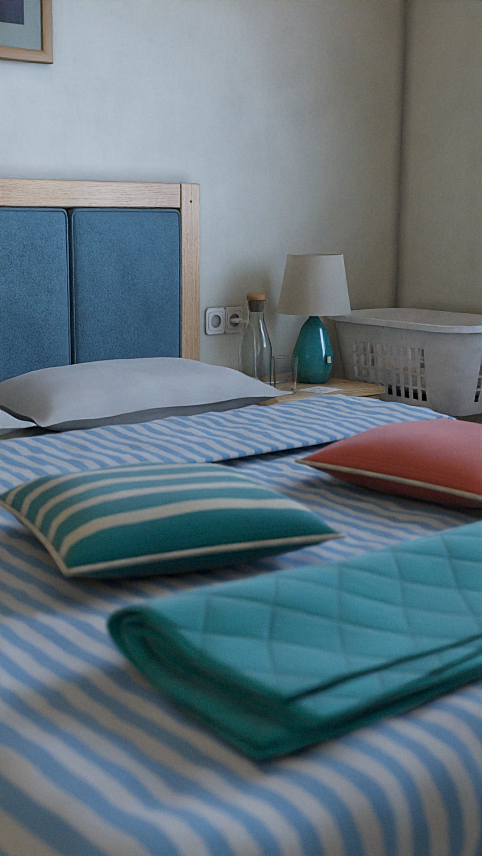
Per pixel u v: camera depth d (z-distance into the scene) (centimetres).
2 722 103.5
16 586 144.1
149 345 310.7
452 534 144.4
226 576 148.4
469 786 99.1
